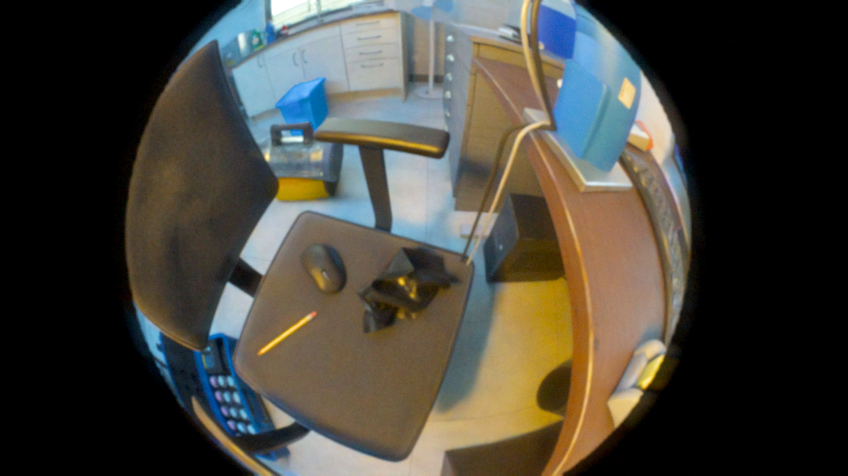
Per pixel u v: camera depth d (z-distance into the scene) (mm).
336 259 430
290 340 342
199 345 212
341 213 1076
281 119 1746
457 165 833
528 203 627
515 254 639
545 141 189
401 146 303
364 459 473
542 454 241
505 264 702
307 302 385
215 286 277
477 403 613
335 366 322
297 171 923
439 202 1091
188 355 439
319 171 927
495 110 594
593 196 152
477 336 760
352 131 318
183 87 88
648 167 167
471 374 682
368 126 323
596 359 81
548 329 738
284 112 1276
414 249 408
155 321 97
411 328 361
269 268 438
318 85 1298
